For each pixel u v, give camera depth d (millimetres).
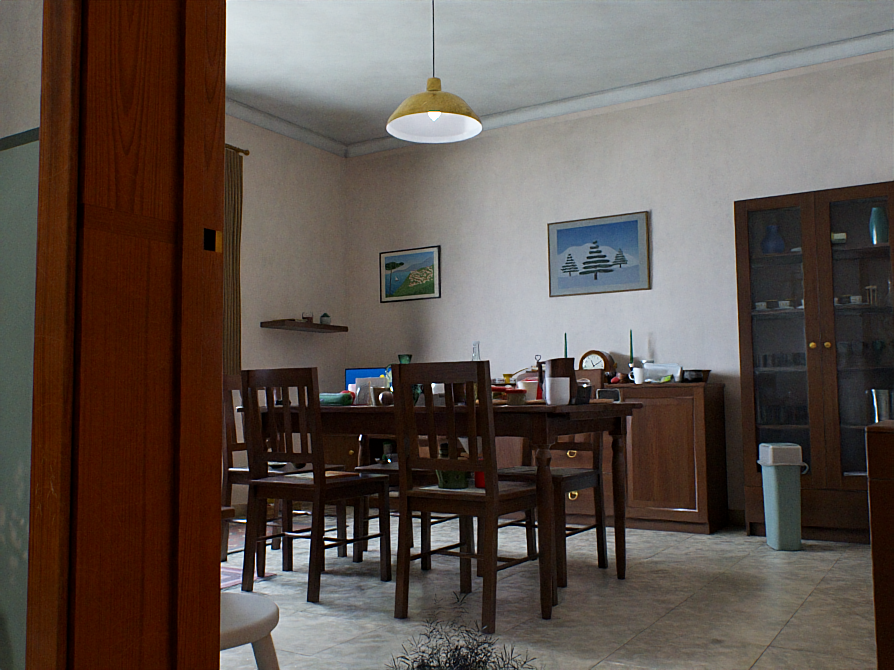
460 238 6281
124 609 949
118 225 967
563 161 5872
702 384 4794
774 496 4277
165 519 1003
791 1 4408
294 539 4762
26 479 958
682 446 4846
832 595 3307
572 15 4542
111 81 969
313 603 3273
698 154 5375
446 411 2974
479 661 1485
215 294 1087
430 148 6472
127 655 950
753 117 5208
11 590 961
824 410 4514
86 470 917
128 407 967
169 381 1018
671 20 4617
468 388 2917
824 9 4505
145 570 975
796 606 3144
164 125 1031
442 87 5579
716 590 3414
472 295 6197
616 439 3677
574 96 5774
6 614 963
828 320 4530
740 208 4809
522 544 4518
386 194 6669
